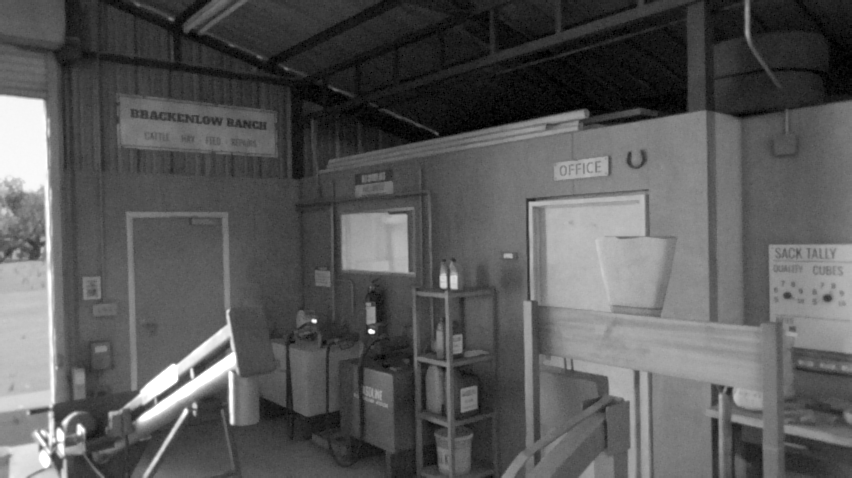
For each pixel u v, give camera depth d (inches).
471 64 188.78
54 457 143.94
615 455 65.57
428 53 238.18
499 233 183.31
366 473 192.14
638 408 84.36
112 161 231.39
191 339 245.46
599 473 66.87
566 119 169.60
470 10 188.56
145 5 238.98
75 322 216.00
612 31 200.70
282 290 269.18
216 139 254.80
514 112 282.65
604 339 85.68
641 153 146.82
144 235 234.79
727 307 140.96
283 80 270.85
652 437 148.98
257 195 262.28
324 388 226.39
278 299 268.02
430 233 203.62
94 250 224.01
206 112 252.31
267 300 264.90
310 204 263.93
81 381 212.46
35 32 198.54
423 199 209.75
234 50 257.13
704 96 135.79
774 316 139.99
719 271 138.73
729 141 141.78
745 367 71.33
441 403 183.97
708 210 135.88
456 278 178.67
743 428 124.88
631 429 154.08
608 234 157.78
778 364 67.42
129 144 234.35
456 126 314.55
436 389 183.78
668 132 142.16
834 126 130.75
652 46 205.17
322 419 228.76
